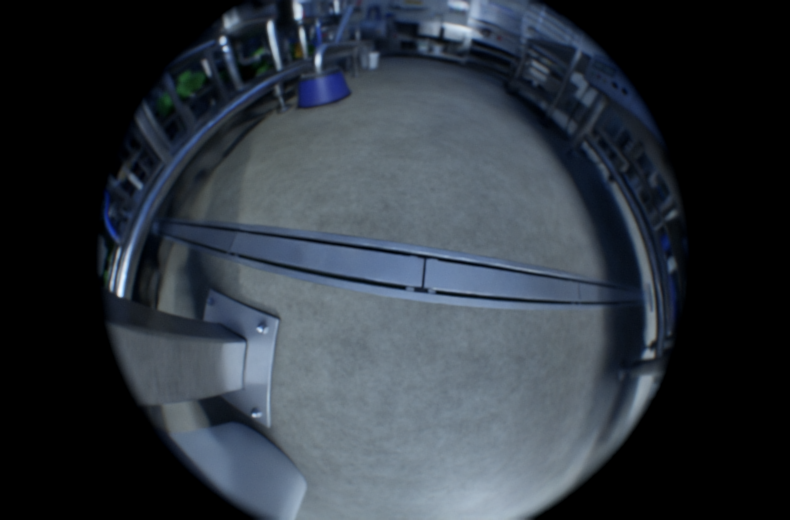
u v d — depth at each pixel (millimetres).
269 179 438
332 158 466
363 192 412
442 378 264
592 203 497
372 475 167
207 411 159
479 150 515
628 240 447
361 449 199
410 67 1250
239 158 509
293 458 165
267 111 732
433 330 299
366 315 307
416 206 399
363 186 420
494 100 879
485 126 614
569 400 202
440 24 1056
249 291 309
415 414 236
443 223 384
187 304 273
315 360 269
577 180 553
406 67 1238
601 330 270
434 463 182
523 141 607
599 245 396
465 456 185
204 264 325
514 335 291
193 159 614
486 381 258
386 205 398
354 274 336
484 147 528
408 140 509
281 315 297
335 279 330
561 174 539
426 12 988
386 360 277
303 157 474
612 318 279
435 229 377
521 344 283
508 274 343
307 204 397
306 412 225
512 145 568
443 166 461
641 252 432
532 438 177
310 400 237
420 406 243
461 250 360
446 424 225
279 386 240
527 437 182
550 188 478
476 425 219
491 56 1653
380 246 358
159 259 313
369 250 383
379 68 1170
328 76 543
